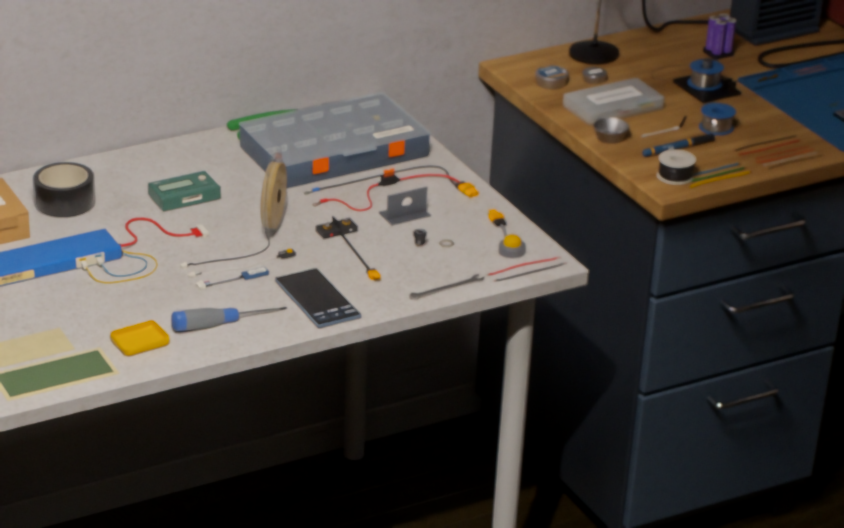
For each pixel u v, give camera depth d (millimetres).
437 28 3871
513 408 3539
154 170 3676
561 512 4116
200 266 3412
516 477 3622
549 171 3838
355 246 3449
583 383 3911
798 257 3700
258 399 4169
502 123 3953
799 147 3635
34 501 4082
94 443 4073
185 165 3687
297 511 4141
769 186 3559
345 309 3277
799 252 3695
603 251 3734
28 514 4093
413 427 4353
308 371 4179
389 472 4236
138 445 4116
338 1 3762
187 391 4092
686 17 4074
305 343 3229
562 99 3804
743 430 3878
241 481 4225
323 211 3544
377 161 3649
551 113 3762
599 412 3883
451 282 3351
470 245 3442
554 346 3977
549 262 3392
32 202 3596
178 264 3419
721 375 3791
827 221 3681
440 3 3845
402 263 3402
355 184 3616
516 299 3343
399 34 3847
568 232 3829
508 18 3919
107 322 3284
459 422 4368
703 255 3612
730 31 3895
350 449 4208
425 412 4344
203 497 4186
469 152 4047
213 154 3717
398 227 3495
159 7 3634
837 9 3994
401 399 4310
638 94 3758
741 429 3875
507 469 3610
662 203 3493
